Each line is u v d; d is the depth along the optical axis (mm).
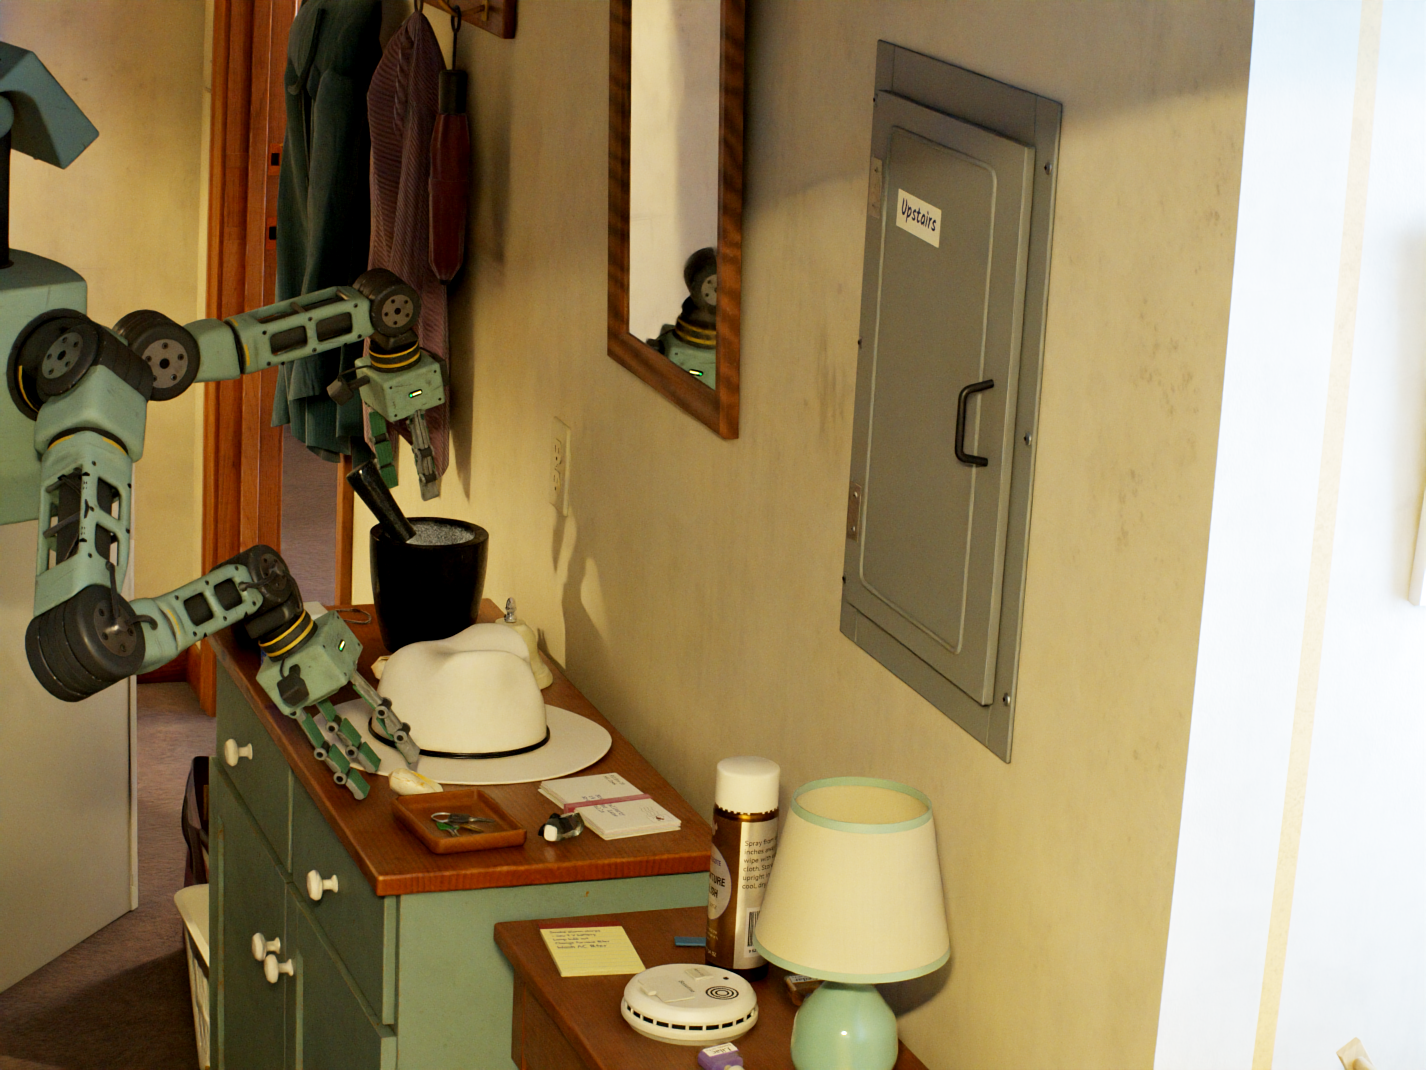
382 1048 3501
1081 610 2813
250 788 4102
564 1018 3165
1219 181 2548
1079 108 2771
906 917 2882
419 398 4116
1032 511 2896
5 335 3457
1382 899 2749
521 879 3483
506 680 3791
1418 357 2614
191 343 3929
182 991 5102
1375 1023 2784
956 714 3054
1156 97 2639
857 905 2869
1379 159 2552
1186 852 2665
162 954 5238
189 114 6277
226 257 6132
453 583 4097
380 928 3497
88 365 3394
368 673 4072
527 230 4283
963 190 2962
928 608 3077
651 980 3164
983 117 2940
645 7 3725
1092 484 2783
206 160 6256
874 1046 2943
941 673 3056
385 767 3737
